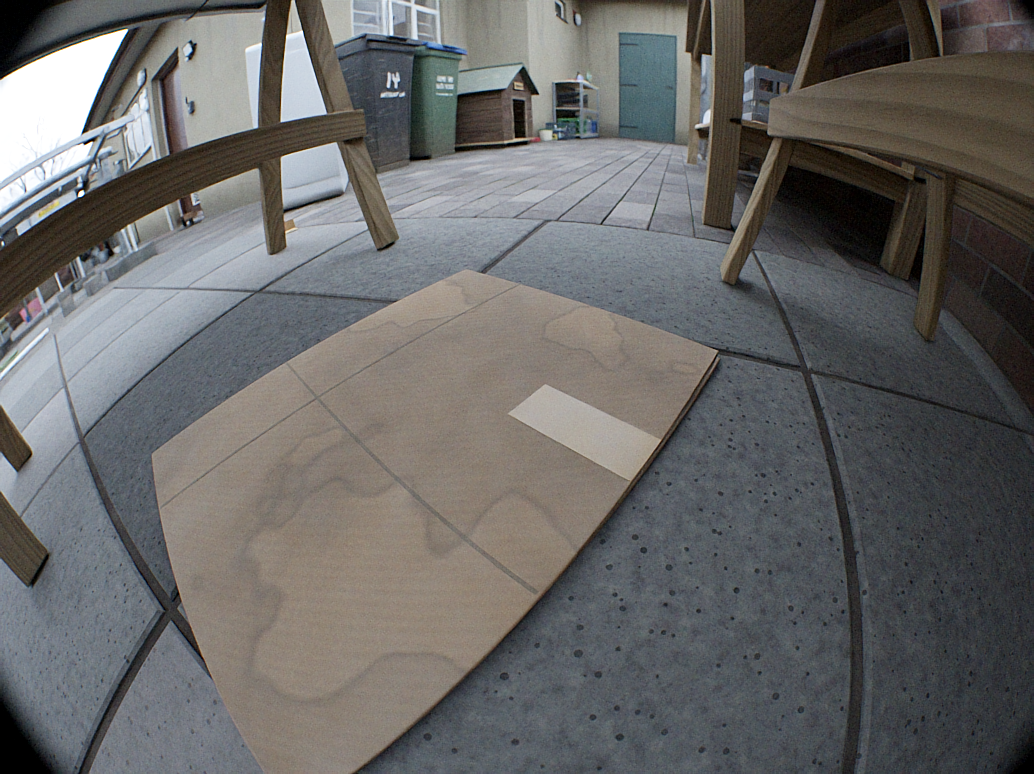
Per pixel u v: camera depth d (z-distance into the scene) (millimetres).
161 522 216
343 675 148
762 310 470
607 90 5302
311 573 196
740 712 131
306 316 500
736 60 548
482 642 171
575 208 914
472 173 1612
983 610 109
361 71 1669
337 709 132
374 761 117
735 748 115
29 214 942
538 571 205
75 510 195
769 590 187
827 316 465
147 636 135
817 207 1331
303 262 724
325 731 120
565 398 323
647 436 285
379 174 2137
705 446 288
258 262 790
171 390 371
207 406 343
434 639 171
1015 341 301
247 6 460
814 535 211
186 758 77
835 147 571
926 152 89
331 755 109
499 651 175
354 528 226
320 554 208
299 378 360
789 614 171
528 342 394
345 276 617
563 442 284
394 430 299
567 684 159
